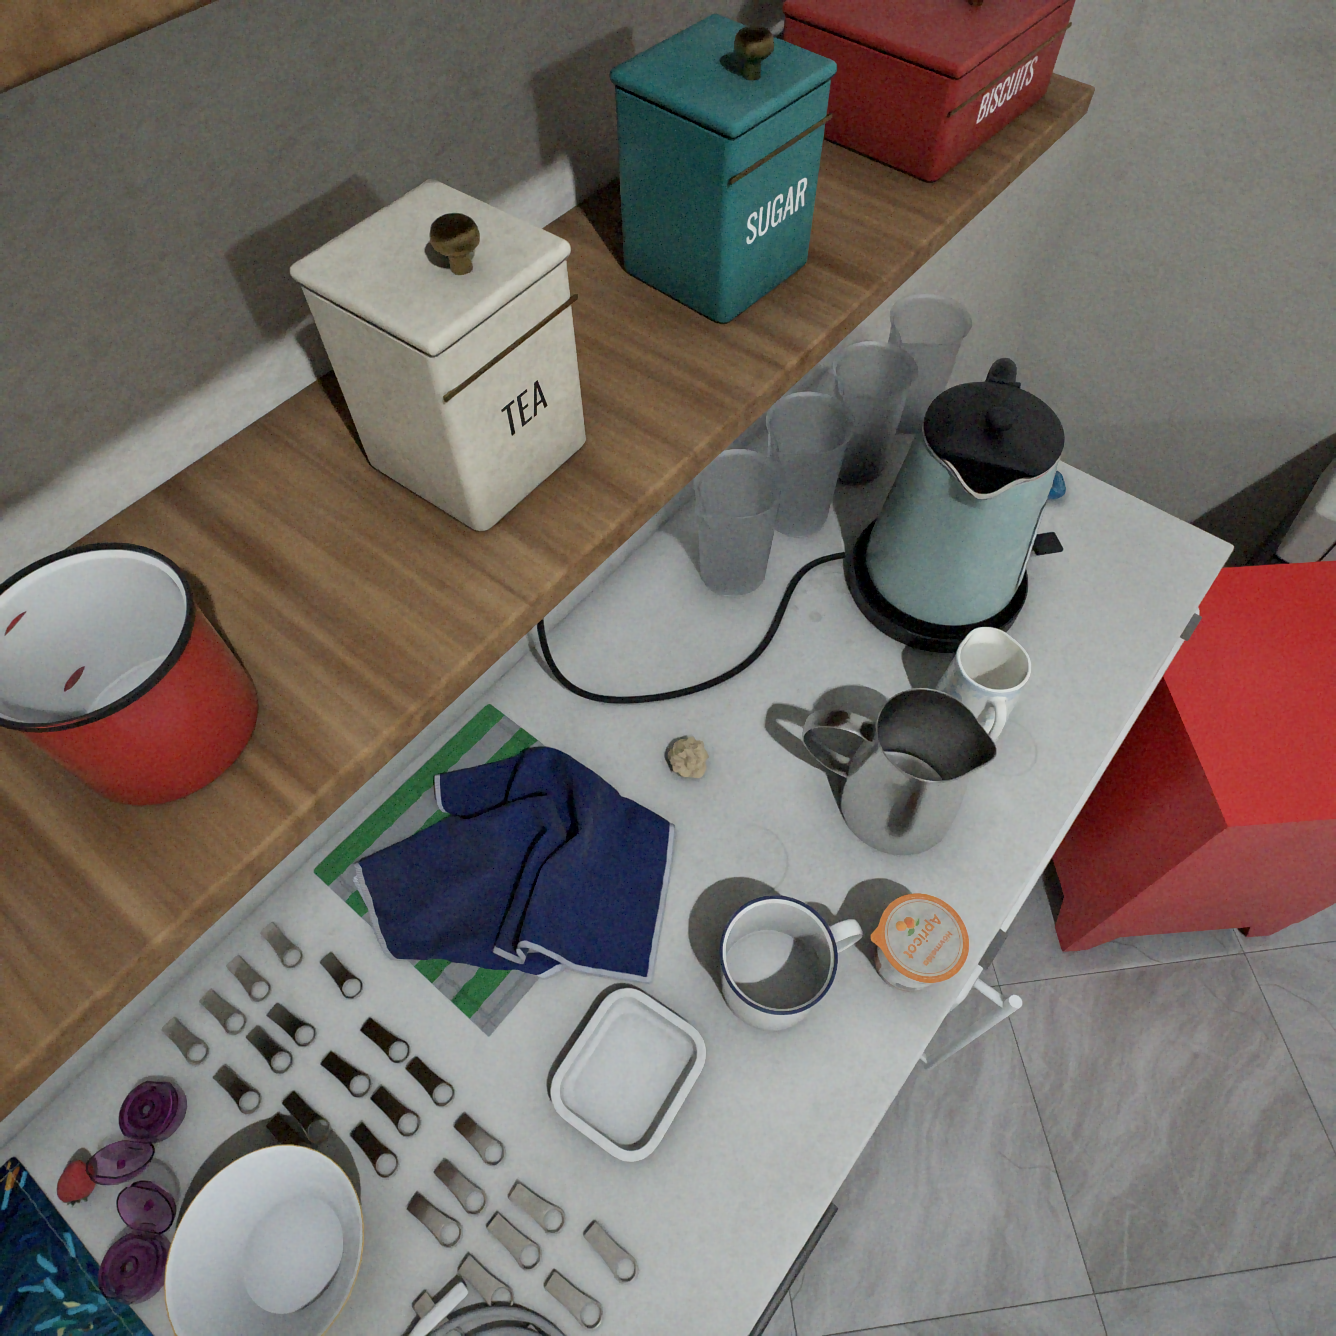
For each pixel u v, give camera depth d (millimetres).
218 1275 629
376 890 789
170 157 424
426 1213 661
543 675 911
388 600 464
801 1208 665
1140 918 1492
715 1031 731
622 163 543
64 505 474
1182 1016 1592
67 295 421
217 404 513
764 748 866
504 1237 653
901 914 712
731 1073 714
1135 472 1987
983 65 614
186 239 450
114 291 436
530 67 558
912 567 864
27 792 408
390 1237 657
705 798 839
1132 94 1518
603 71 607
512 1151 686
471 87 533
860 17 630
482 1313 626
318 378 558
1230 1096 1524
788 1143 688
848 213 642
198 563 477
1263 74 1391
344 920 780
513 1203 668
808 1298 1379
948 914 712
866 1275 1394
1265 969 1634
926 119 630
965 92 616
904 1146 1487
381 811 833
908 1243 1415
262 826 398
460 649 447
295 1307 633
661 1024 729
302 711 429
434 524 490
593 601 959
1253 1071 1544
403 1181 676
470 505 467
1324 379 1622
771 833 820
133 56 391
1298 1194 1448
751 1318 631
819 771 853
